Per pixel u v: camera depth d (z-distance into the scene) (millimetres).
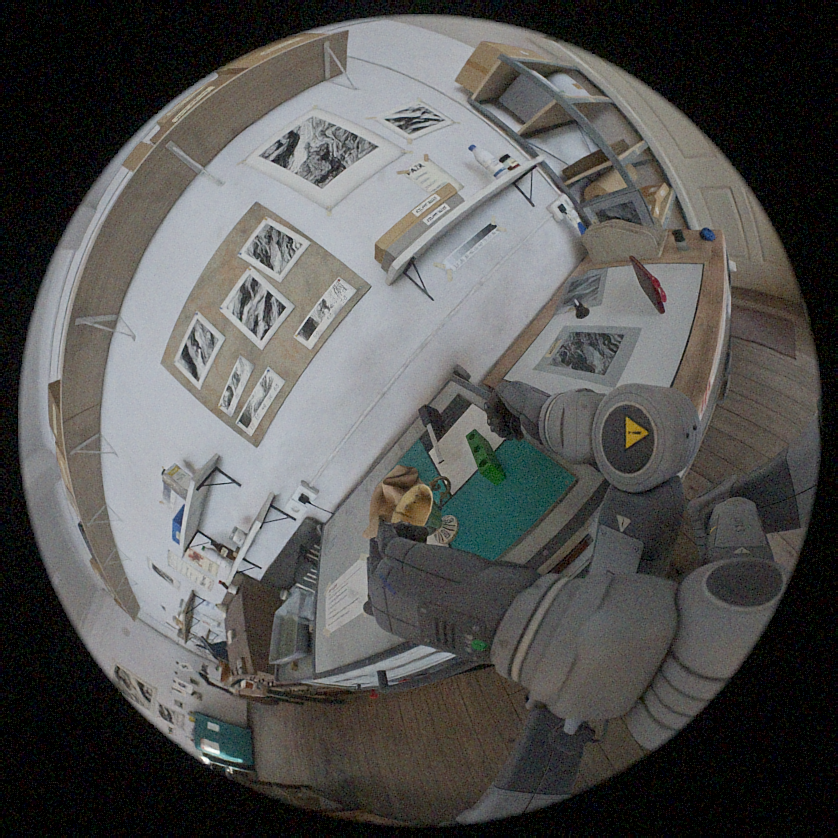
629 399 98
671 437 71
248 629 702
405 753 418
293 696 781
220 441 734
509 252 727
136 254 287
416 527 184
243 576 962
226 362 638
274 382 711
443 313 782
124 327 404
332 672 289
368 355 777
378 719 736
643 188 485
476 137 497
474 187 610
